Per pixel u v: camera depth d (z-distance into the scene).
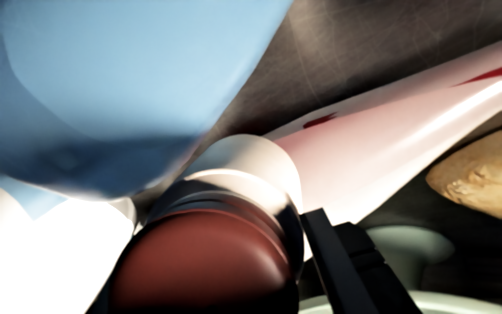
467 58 0.158
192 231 0.054
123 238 0.314
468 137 0.231
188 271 0.054
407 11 0.165
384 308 0.053
